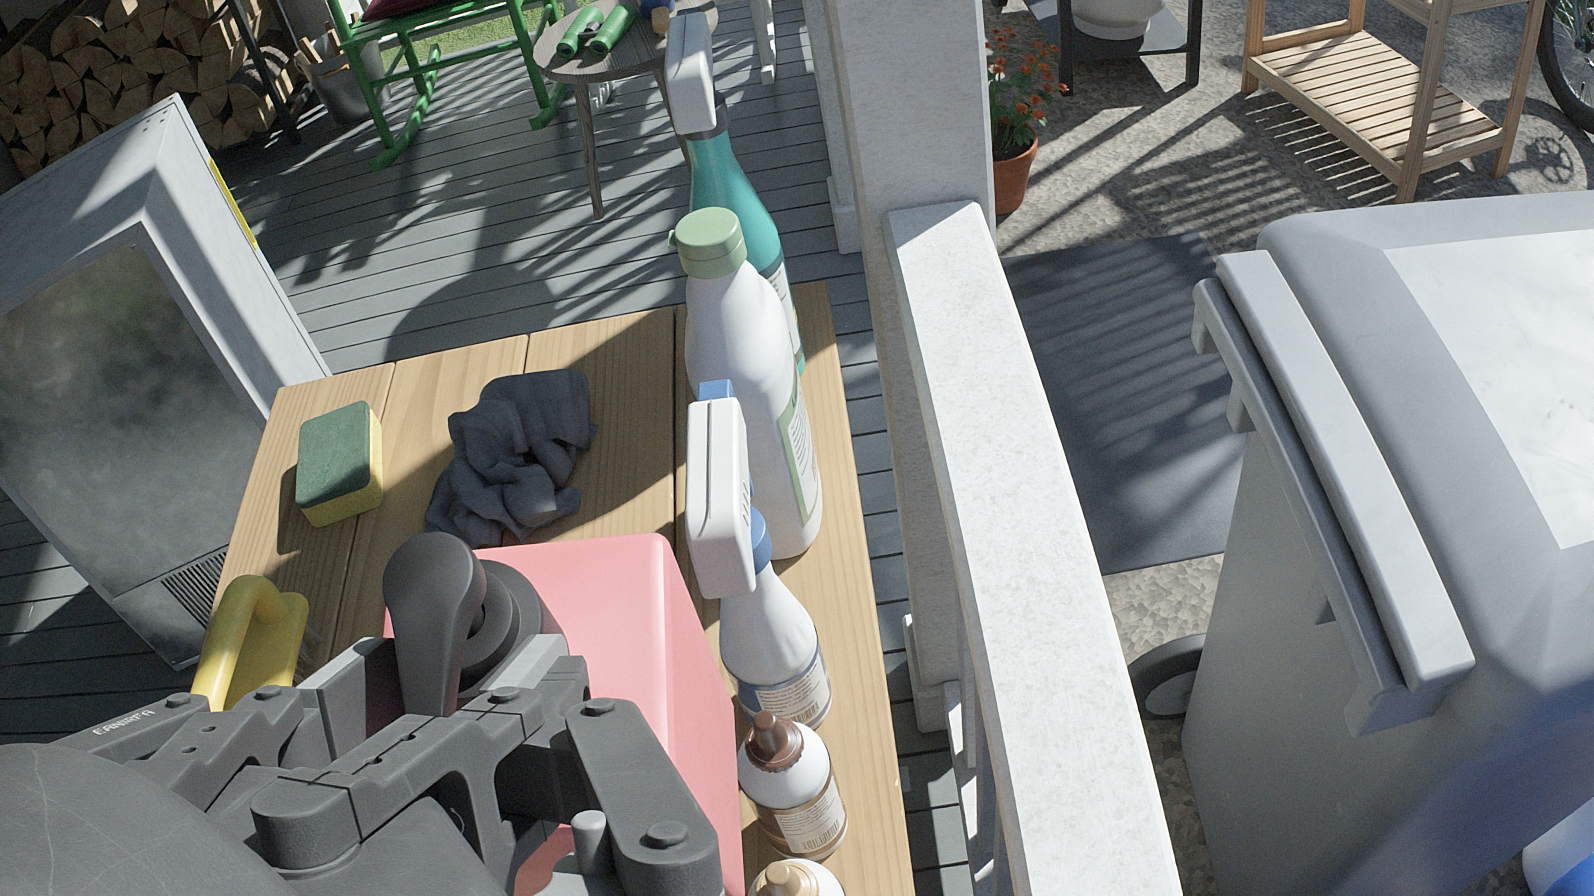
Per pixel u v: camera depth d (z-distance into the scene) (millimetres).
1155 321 1956
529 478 719
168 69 2762
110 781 84
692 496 457
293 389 896
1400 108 2157
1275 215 2117
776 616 528
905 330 764
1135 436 1785
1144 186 2240
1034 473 639
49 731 1730
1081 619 568
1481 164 2150
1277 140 2296
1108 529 1672
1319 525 643
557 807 167
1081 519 616
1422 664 544
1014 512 623
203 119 2929
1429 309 690
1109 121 2426
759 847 565
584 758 148
